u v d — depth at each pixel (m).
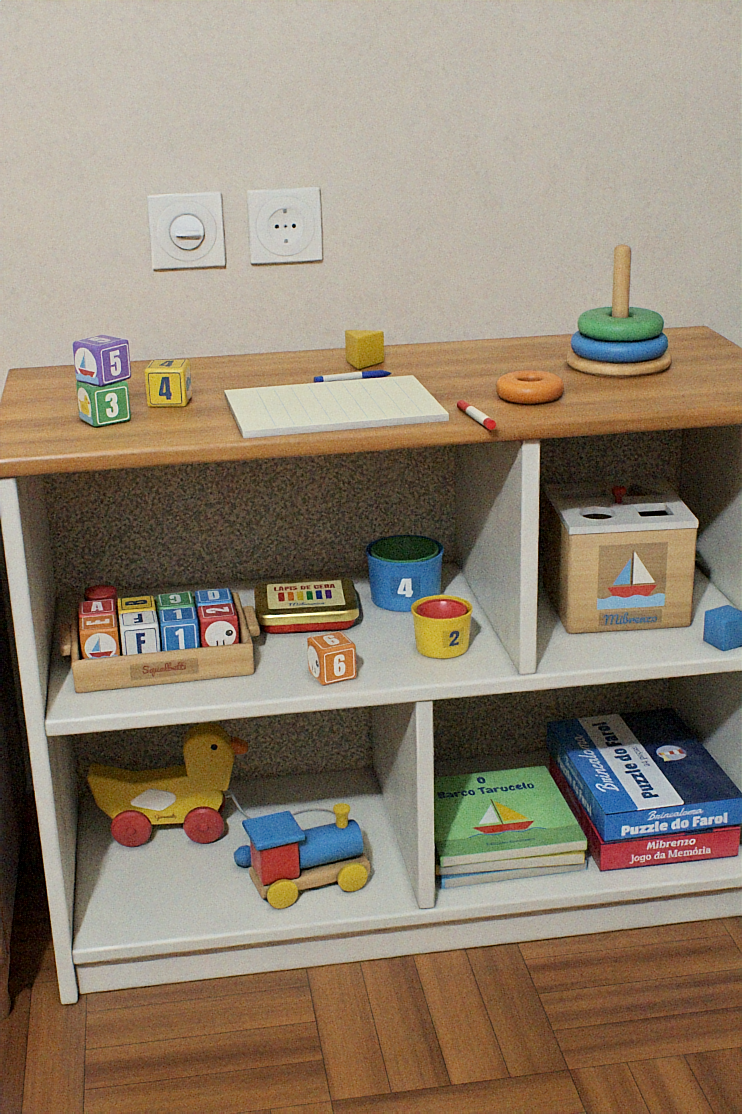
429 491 1.807
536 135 1.692
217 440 1.408
